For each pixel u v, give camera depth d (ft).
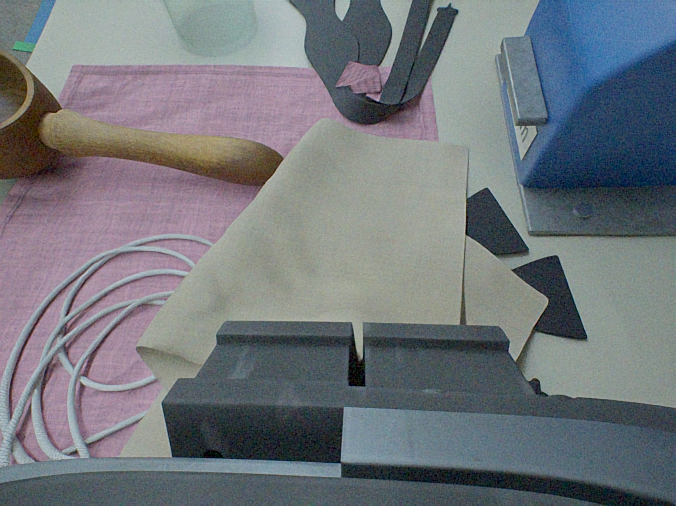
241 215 0.693
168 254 0.759
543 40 0.695
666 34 0.518
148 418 0.606
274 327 0.235
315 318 0.556
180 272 0.726
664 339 0.635
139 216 0.804
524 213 0.743
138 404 0.636
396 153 0.830
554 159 0.685
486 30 0.995
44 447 0.603
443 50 0.975
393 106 0.833
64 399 0.649
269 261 0.668
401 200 0.768
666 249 0.701
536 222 0.725
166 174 0.850
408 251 0.695
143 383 0.642
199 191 0.824
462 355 0.215
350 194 0.766
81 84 0.995
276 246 0.682
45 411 0.643
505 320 0.636
